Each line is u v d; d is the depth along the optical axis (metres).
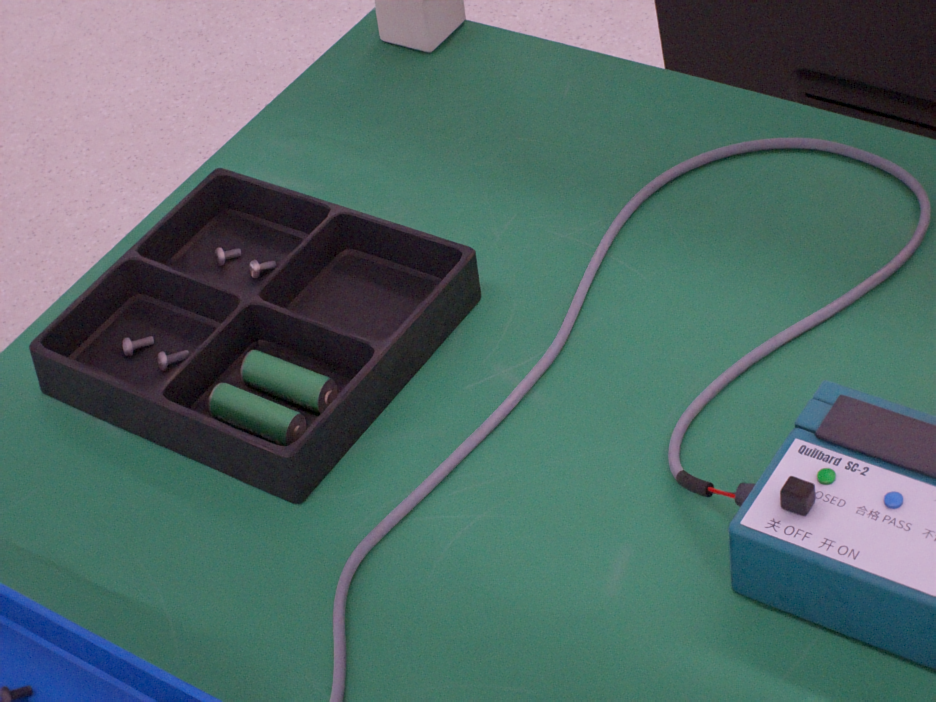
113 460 0.897
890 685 0.734
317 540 0.839
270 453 0.848
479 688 0.764
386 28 1.133
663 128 1.036
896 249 0.931
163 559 0.843
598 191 1.001
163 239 0.992
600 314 0.927
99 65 2.904
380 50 1.137
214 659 0.795
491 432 0.875
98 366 0.945
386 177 1.038
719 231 0.962
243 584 0.825
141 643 0.807
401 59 1.126
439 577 0.812
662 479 0.837
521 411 0.883
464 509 0.841
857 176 0.980
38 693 0.788
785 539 0.749
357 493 0.858
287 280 0.951
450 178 1.029
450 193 1.018
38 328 0.983
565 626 0.782
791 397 0.864
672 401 0.873
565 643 0.775
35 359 0.929
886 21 1.112
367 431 0.888
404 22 1.122
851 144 1.001
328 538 0.839
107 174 2.673
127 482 0.885
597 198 0.997
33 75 2.913
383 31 1.136
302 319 0.913
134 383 0.931
